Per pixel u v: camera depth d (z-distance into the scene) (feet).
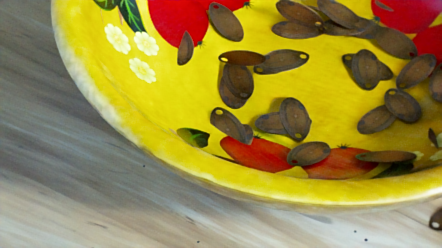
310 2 2.410
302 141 2.109
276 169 1.975
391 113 2.165
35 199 2.134
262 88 2.222
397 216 2.144
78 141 2.250
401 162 1.996
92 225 2.095
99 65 1.970
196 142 1.985
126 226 2.097
